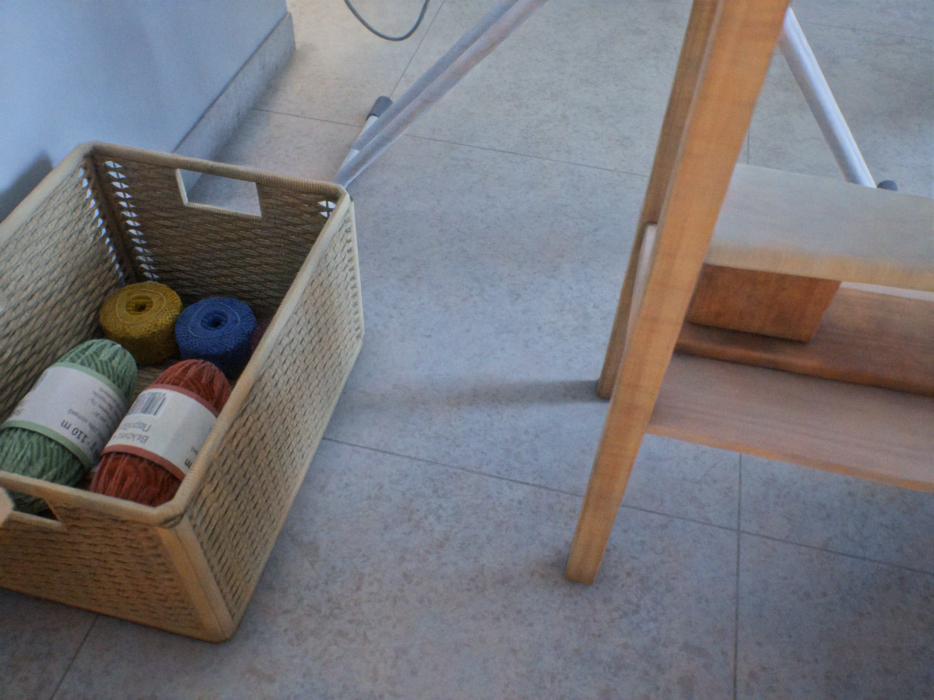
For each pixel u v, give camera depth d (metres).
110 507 0.600
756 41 0.391
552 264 1.136
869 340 0.666
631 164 1.296
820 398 0.645
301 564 0.829
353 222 0.880
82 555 0.686
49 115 0.895
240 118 1.327
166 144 1.138
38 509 0.745
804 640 0.796
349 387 0.980
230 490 0.694
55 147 0.915
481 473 0.908
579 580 0.822
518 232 1.178
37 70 0.863
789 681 0.770
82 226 0.916
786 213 0.600
